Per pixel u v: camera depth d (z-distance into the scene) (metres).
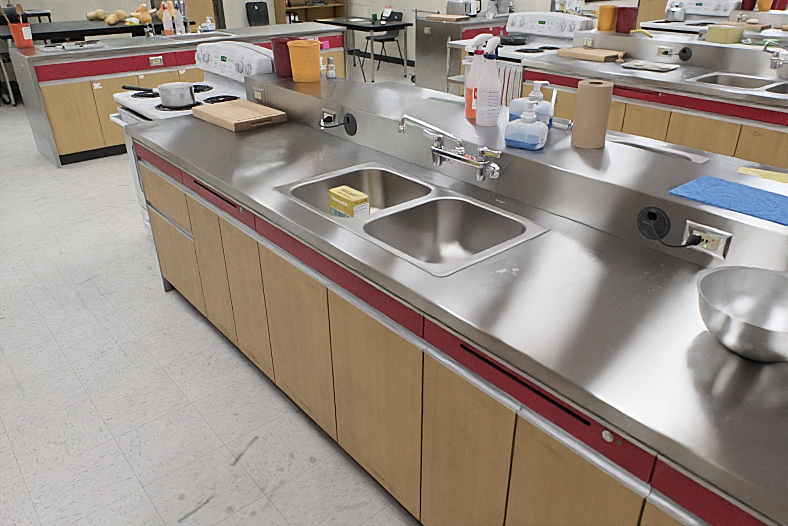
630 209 1.630
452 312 1.337
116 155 5.432
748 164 2.251
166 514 1.954
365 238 1.679
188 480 2.080
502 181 1.956
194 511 1.964
